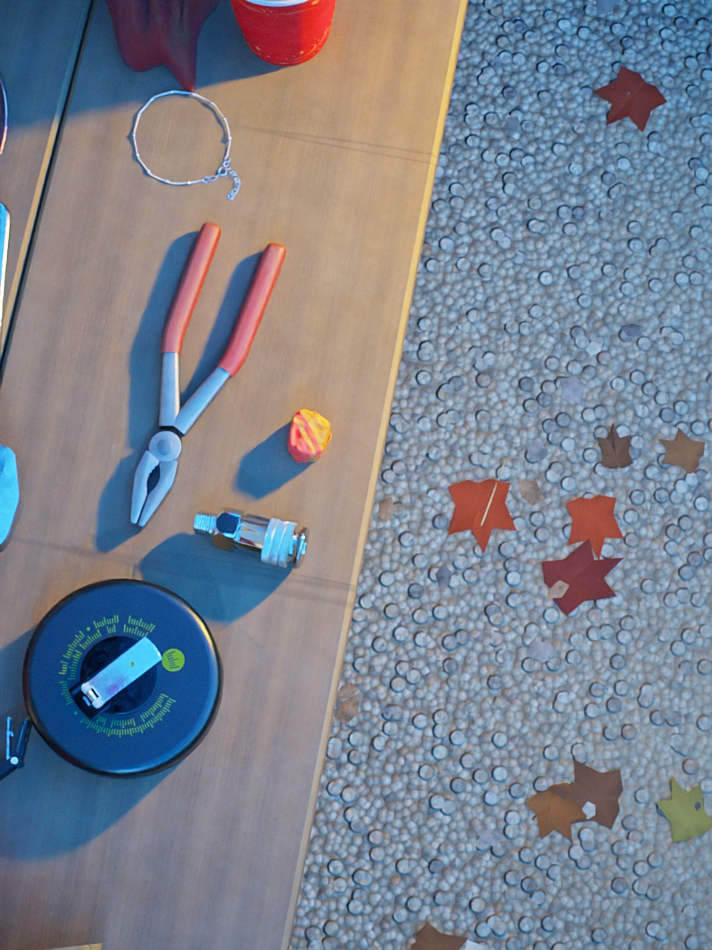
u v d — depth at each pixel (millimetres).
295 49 1070
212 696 992
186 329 1057
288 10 1007
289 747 1010
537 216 2009
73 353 1058
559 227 2007
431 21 1104
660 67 2049
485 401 1964
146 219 1076
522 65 2048
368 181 1082
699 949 1841
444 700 1895
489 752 1884
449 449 1952
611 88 2041
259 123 1089
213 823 1001
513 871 1858
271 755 1009
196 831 1000
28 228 1076
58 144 1088
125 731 987
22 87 1094
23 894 992
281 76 1096
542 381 1969
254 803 1004
